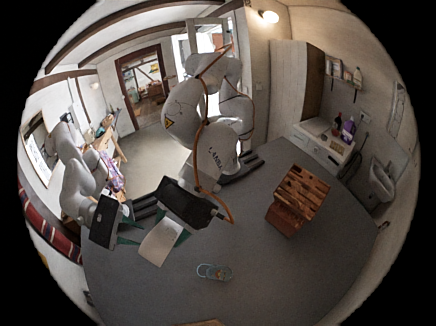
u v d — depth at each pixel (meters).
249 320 0.234
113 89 2.343
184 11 0.947
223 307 0.305
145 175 2.048
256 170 0.836
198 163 0.247
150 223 0.626
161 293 0.346
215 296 0.351
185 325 0.211
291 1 0.418
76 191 0.191
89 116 1.554
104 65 1.769
